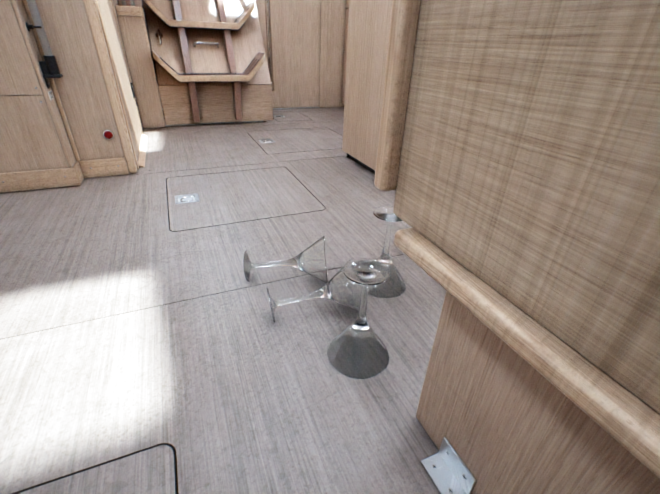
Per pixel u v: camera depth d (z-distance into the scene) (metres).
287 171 1.538
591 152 0.189
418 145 0.323
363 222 1.127
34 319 0.702
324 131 2.240
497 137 0.242
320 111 2.867
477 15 0.240
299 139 2.039
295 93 2.878
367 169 1.597
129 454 0.484
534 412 0.332
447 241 0.309
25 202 1.176
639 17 0.161
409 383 0.598
